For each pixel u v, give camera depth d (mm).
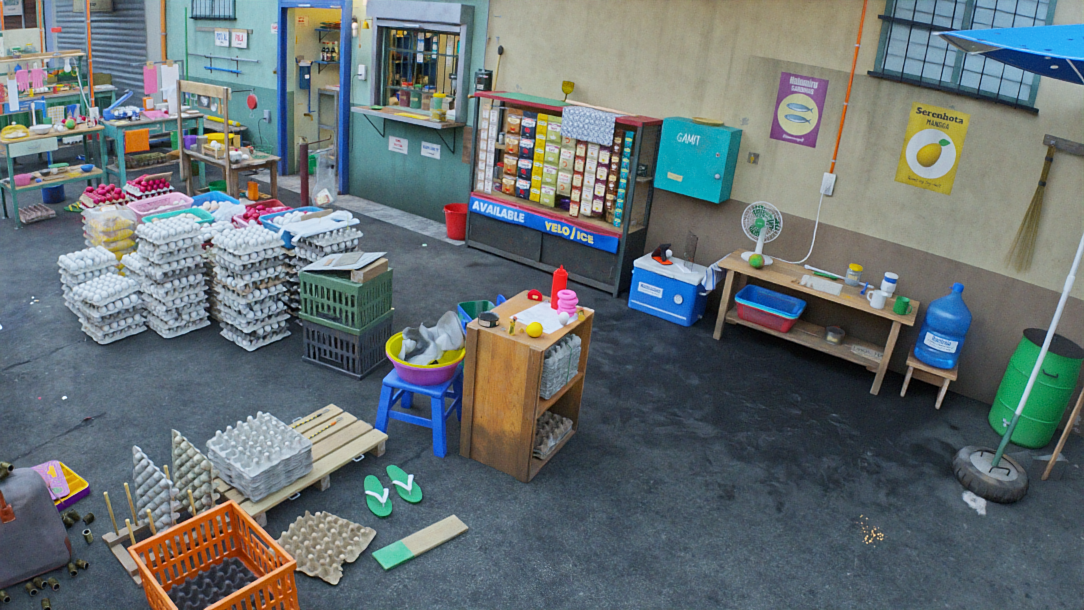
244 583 1977
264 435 2449
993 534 2574
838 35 3647
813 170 3969
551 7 4667
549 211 4829
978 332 3639
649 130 4514
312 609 1998
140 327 3501
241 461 2314
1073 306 3272
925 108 3486
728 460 2994
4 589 1798
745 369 3851
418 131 5729
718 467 2938
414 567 2227
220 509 2026
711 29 4073
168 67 5880
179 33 7571
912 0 3336
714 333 4196
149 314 3548
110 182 6242
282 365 3371
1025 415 3187
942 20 3278
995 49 2807
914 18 3360
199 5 7139
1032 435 3191
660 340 4104
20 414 2658
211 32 7155
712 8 4027
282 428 2460
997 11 3094
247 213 4055
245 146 7309
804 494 2794
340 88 6021
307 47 6746
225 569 2030
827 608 2183
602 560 2350
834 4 3604
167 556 1906
